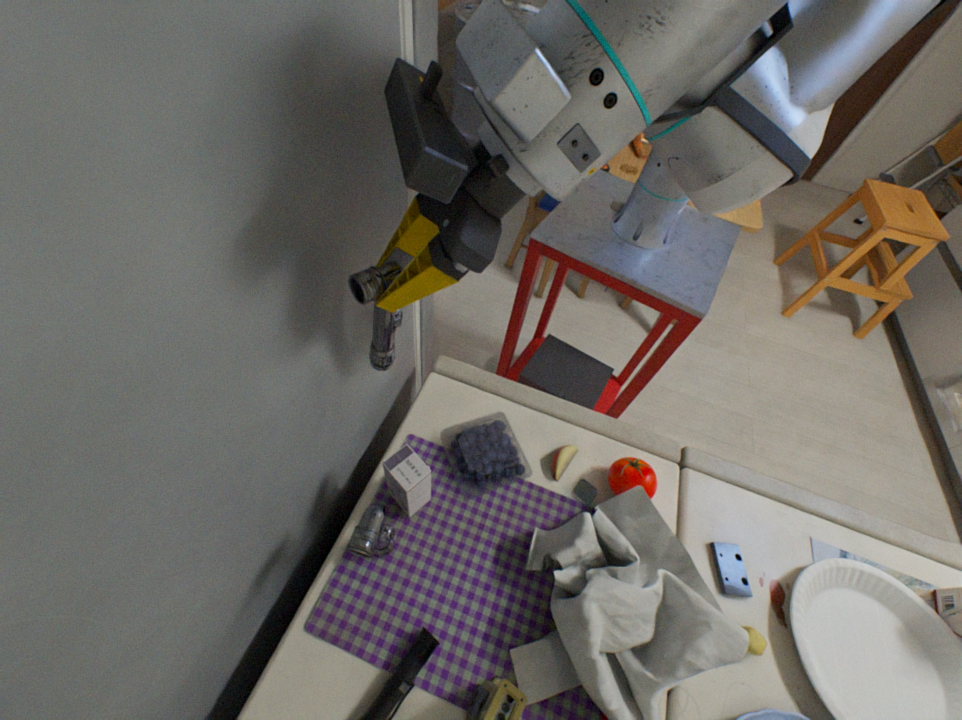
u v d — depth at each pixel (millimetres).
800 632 505
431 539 547
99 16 160
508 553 546
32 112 152
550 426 670
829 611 543
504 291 2204
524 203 2728
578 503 596
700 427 1809
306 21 254
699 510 610
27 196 158
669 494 620
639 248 953
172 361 246
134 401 232
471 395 690
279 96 253
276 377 354
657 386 1922
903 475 1766
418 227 349
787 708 479
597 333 2087
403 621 489
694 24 207
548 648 482
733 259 2584
